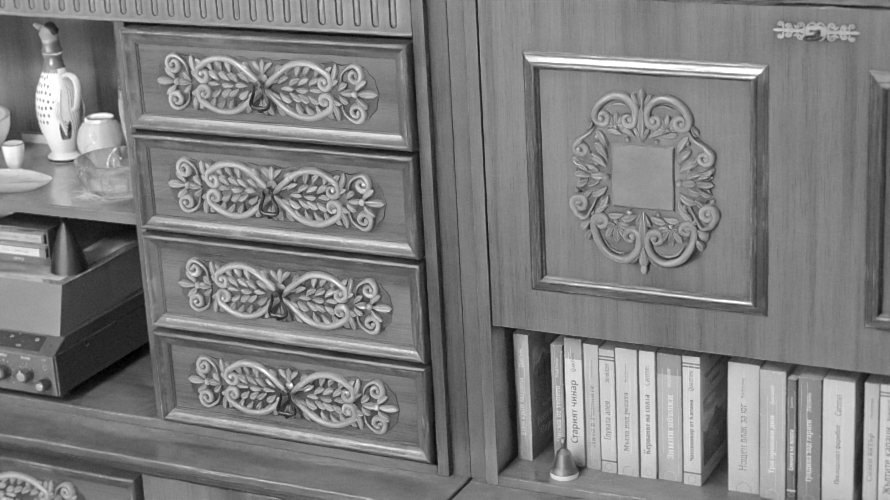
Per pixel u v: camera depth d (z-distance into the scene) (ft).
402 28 7.734
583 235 7.666
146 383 9.454
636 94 7.358
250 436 8.793
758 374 7.746
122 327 9.564
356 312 8.251
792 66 7.042
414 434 8.350
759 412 7.802
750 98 7.148
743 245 7.364
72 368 9.213
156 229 8.585
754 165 7.206
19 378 9.130
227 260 8.506
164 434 8.968
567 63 7.429
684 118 7.282
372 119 7.924
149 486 8.889
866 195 7.068
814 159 7.121
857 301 7.227
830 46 6.952
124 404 9.210
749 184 7.271
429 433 8.276
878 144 6.960
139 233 8.713
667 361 7.916
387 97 7.856
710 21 7.130
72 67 10.046
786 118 7.118
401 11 7.711
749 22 7.062
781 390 7.699
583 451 8.239
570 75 7.463
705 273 7.476
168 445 8.844
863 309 7.226
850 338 7.288
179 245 8.576
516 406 8.302
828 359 7.358
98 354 9.399
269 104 8.059
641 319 7.671
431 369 8.226
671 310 7.597
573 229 7.678
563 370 8.156
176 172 8.457
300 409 8.587
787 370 7.686
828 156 7.092
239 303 8.548
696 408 7.916
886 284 7.152
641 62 7.294
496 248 7.870
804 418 7.696
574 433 8.229
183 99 8.308
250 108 8.158
